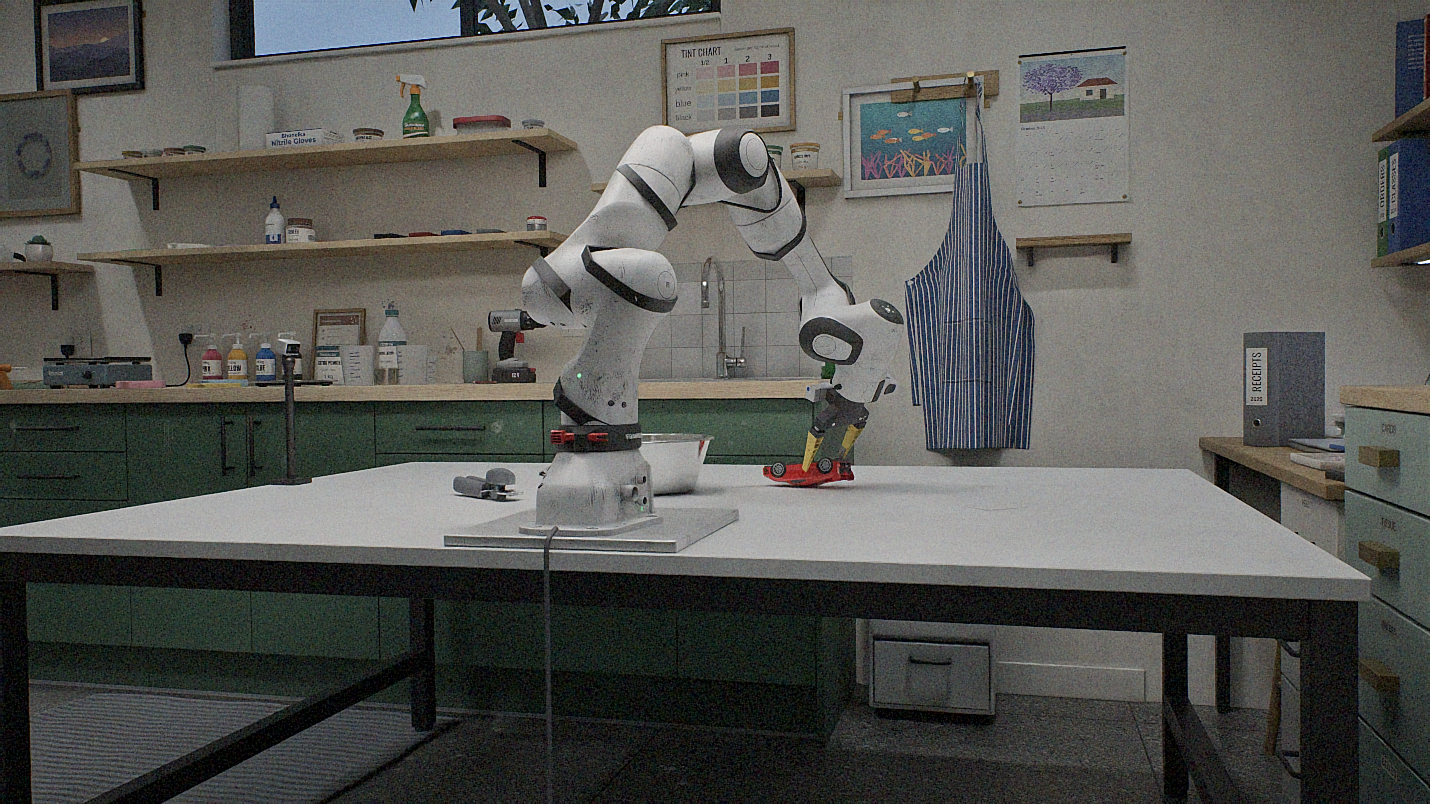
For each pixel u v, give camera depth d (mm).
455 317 3623
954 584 1302
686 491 2085
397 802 2449
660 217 1623
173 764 2072
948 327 3116
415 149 3452
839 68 3269
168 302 3912
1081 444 3126
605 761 2683
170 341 3915
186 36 3855
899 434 3258
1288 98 2961
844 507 1844
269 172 3788
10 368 3710
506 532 1501
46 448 3349
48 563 1665
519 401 2940
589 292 1531
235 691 3279
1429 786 1450
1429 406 1417
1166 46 3035
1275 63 2967
